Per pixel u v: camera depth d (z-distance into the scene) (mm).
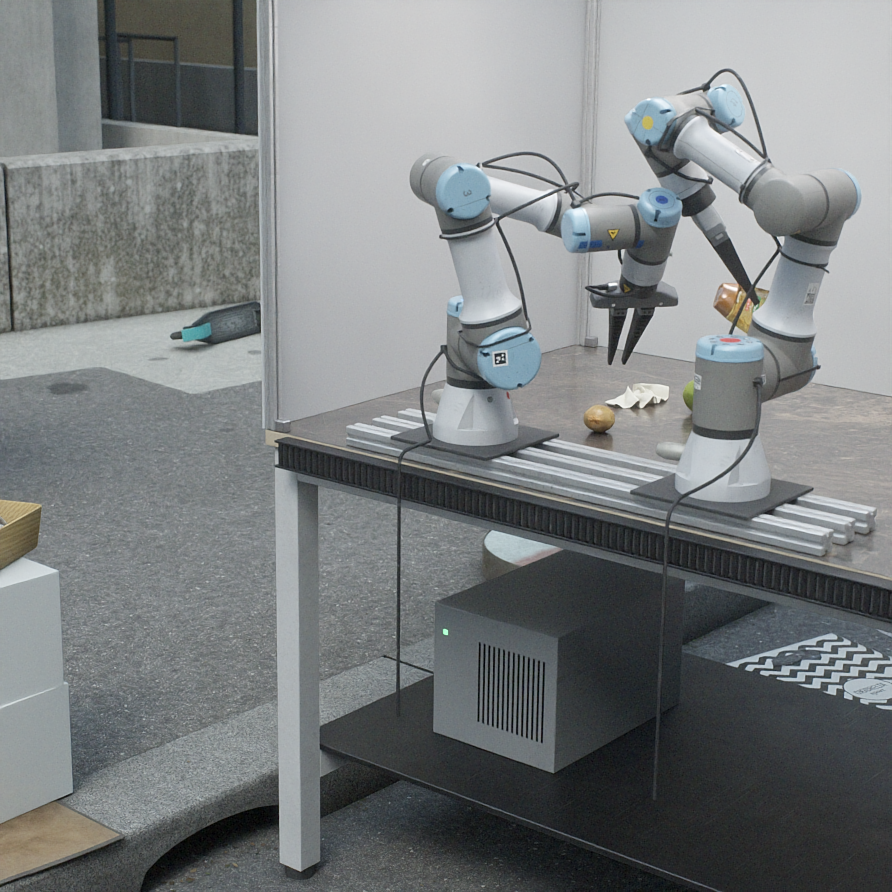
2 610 2975
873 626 2340
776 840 2790
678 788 2956
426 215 3171
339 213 2998
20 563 3077
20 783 3063
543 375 3335
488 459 2676
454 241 2561
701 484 2478
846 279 3220
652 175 3427
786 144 3241
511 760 3049
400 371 3190
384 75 3024
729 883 2661
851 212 2489
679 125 2463
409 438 2766
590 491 2589
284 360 2959
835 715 3242
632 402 3109
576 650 2989
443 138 3170
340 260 3020
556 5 3352
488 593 3136
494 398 2736
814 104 3193
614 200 3491
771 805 2902
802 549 2385
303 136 2902
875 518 2533
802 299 2512
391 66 3033
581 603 3094
